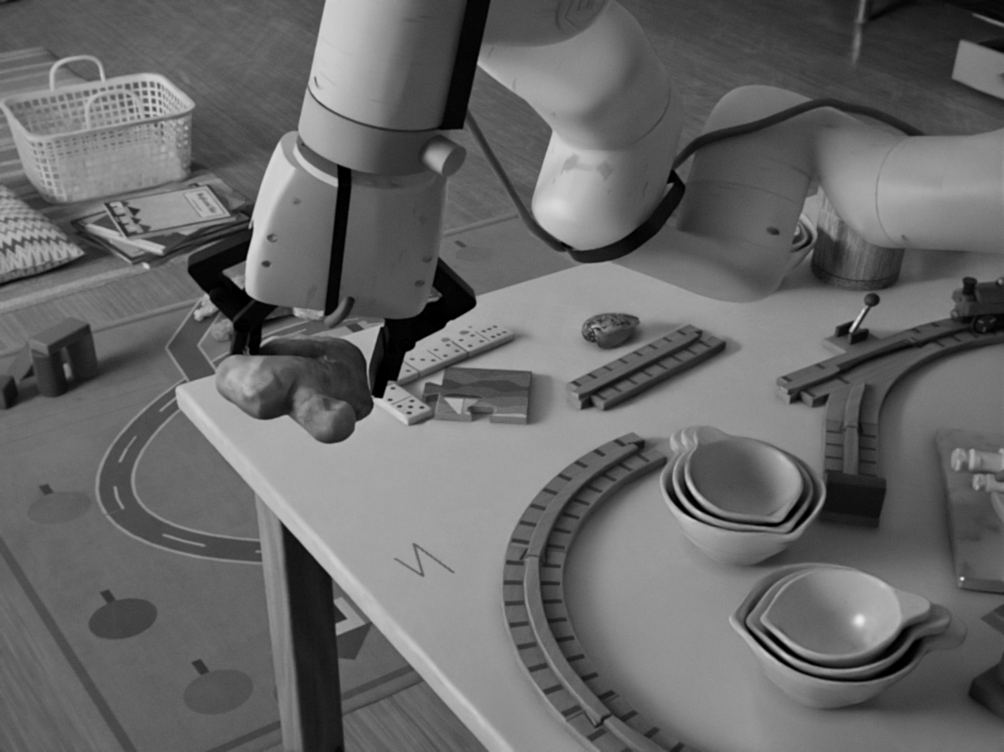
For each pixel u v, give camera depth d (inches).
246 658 65.45
